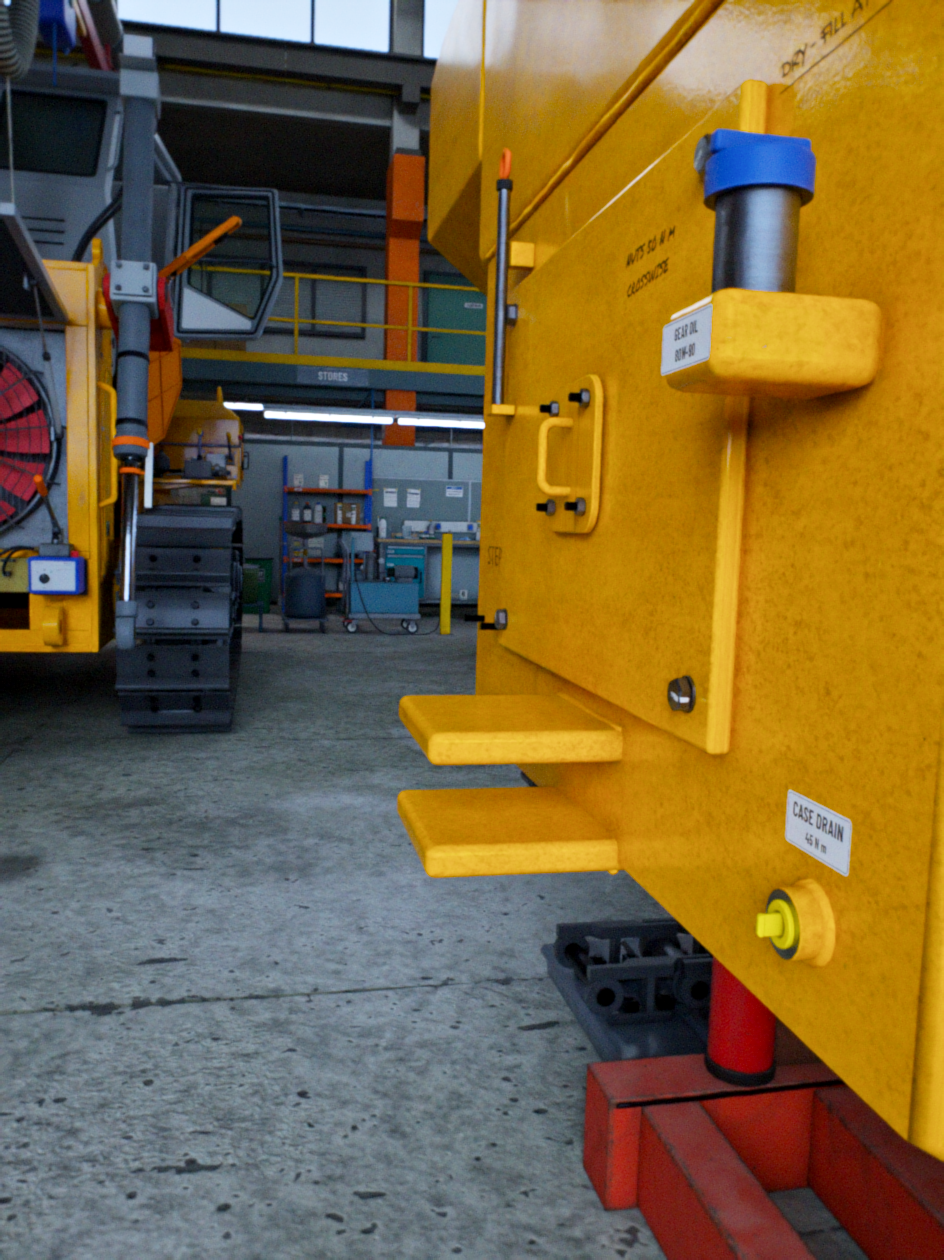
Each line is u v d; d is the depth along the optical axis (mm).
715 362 556
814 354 561
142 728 5029
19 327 4398
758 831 715
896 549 562
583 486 1009
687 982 2079
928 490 536
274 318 12908
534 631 1224
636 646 893
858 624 597
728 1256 1302
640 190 891
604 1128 1619
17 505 4624
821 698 636
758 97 703
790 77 678
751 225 566
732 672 748
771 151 554
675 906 856
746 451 732
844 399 613
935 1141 541
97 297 4374
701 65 816
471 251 2023
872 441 585
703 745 758
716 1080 1663
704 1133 1533
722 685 746
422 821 1041
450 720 1011
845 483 611
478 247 1979
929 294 536
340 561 11697
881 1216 1480
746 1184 1416
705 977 2086
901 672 557
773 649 696
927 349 537
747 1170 1447
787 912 631
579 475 1022
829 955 623
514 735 963
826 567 631
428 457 12240
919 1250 1395
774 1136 1662
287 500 11958
